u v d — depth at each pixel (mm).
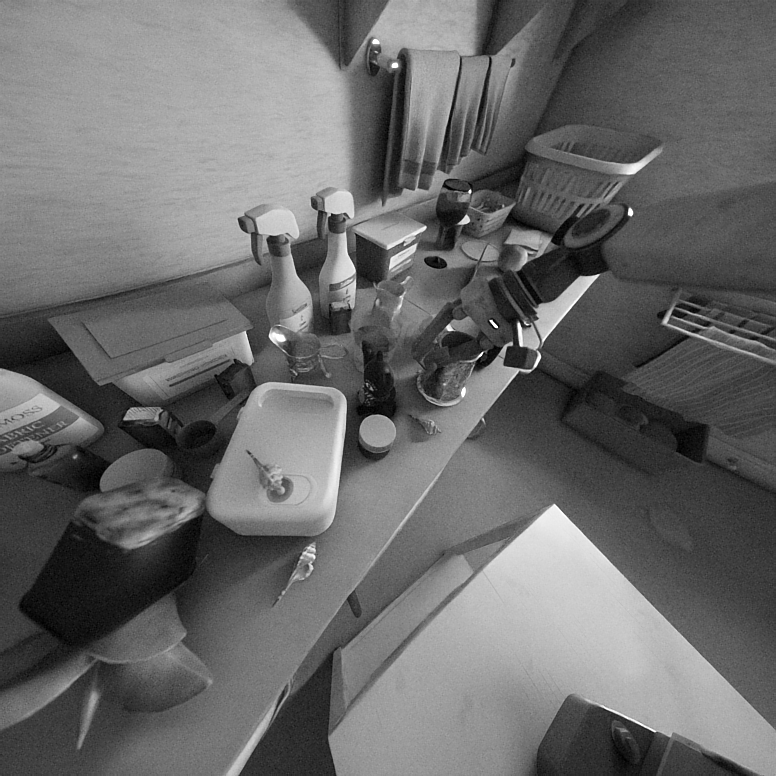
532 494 1412
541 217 1123
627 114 1231
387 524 406
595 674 464
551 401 1814
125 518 258
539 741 418
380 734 399
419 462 471
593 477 1517
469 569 1048
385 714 408
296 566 350
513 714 426
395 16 634
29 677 243
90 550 250
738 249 197
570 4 1074
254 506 303
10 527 369
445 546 1217
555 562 543
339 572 366
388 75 683
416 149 726
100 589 246
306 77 563
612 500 1453
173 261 561
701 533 1420
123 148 448
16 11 363
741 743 457
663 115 1187
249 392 469
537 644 471
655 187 1272
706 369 1183
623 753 393
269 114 548
